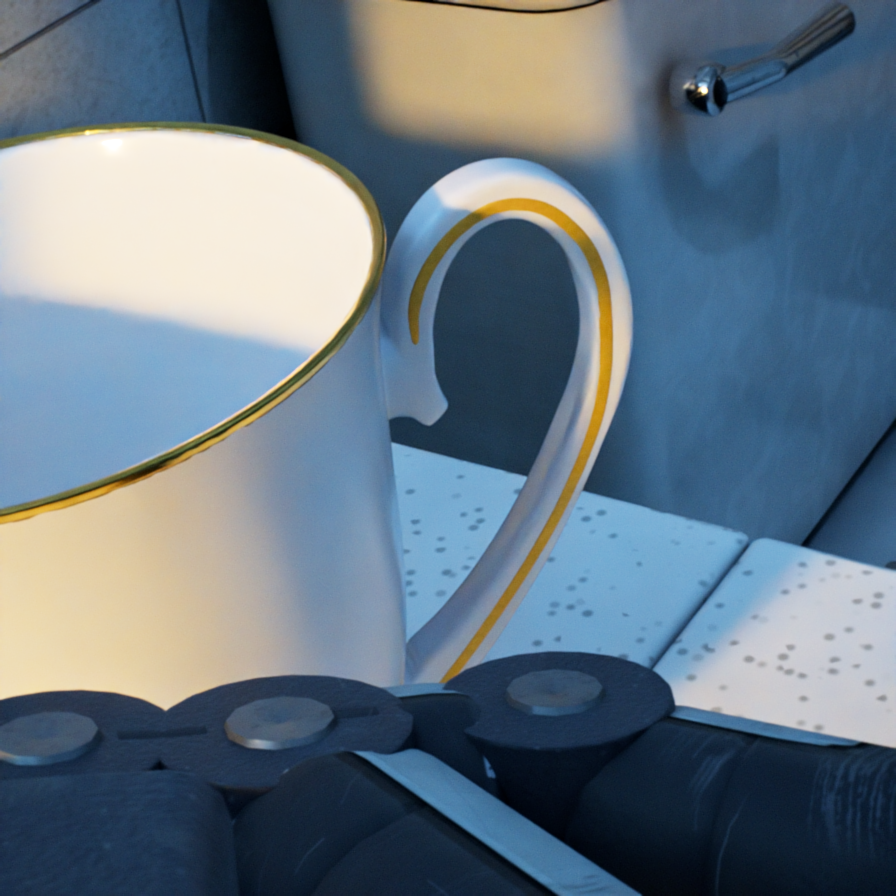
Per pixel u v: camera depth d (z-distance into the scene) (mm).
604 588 319
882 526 1049
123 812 63
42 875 59
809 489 1008
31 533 179
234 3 838
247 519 193
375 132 808
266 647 202
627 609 314
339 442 202
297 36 802
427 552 334
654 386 834
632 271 798
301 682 137
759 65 778
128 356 258
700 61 771
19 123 749
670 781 126
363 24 779
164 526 186
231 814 123
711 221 843
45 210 248
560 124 756
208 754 126
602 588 319
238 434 185
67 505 178
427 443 897
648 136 779
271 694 135
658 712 132
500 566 249
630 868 125
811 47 799
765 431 943
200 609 194
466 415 873
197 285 249
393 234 835
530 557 248
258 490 192
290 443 193
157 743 128
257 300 245
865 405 1051
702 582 318
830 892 119
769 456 954
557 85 747
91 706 134
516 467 873
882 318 1044
